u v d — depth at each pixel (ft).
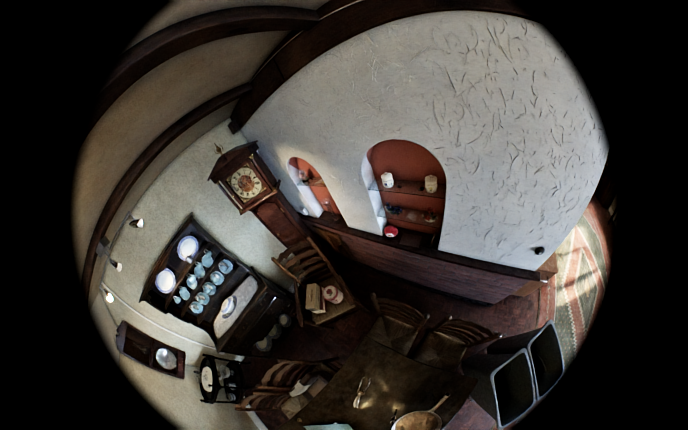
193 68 0.602
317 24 0.874
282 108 2.408
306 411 1.324
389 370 1.837
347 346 4.224
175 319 2.286
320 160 3.031
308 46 1.178
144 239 1.803
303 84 1.808
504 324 2.269
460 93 0.939
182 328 2.415
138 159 0.801
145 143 0.795
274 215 4.415
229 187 3.429
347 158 2.595
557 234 0.732
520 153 0.848
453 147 1.426
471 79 0.754
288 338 4.998
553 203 0.694
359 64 1.256
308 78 1.689
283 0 0.376
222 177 3.242
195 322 2.693
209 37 0.314
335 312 4.102
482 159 1.264
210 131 3.128
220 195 3.865
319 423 1.039
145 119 0.503
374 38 0.912
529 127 0.598
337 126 2.177
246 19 0.367
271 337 4.486
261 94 2.206
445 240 2.612
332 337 4.648
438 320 3.748
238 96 2.043
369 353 2.252
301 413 1.272
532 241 1.201
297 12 0.594
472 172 1.463
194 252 3.108
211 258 3.617
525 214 1.151
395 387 1.503
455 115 1.150
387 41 0.889
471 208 1.800
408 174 2.559
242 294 4.037
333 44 1.080
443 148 1.520
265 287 4.010
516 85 0.442
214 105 1.694
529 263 1.392
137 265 1.471
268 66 1.619
